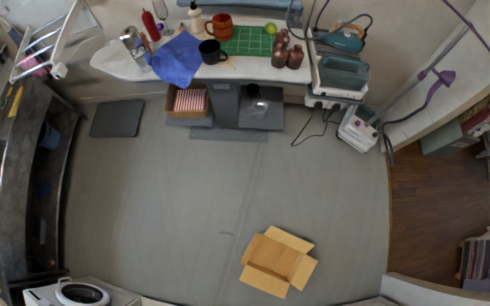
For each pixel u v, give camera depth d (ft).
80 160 5.197
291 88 5.139
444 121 2.948
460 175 5.013
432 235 4.411
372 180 5.056
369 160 5.238
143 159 5.231
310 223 4.739
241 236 4.653
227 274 4.349
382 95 4.823
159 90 5.431
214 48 2.529
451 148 4.353
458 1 1.319
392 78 4.042
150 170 5.138
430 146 4.885
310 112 5.679
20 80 2.850
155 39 2.731
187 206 4.865
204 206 4.872
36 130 3.280
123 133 5.352
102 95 5.520
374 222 4.687
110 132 5.366
